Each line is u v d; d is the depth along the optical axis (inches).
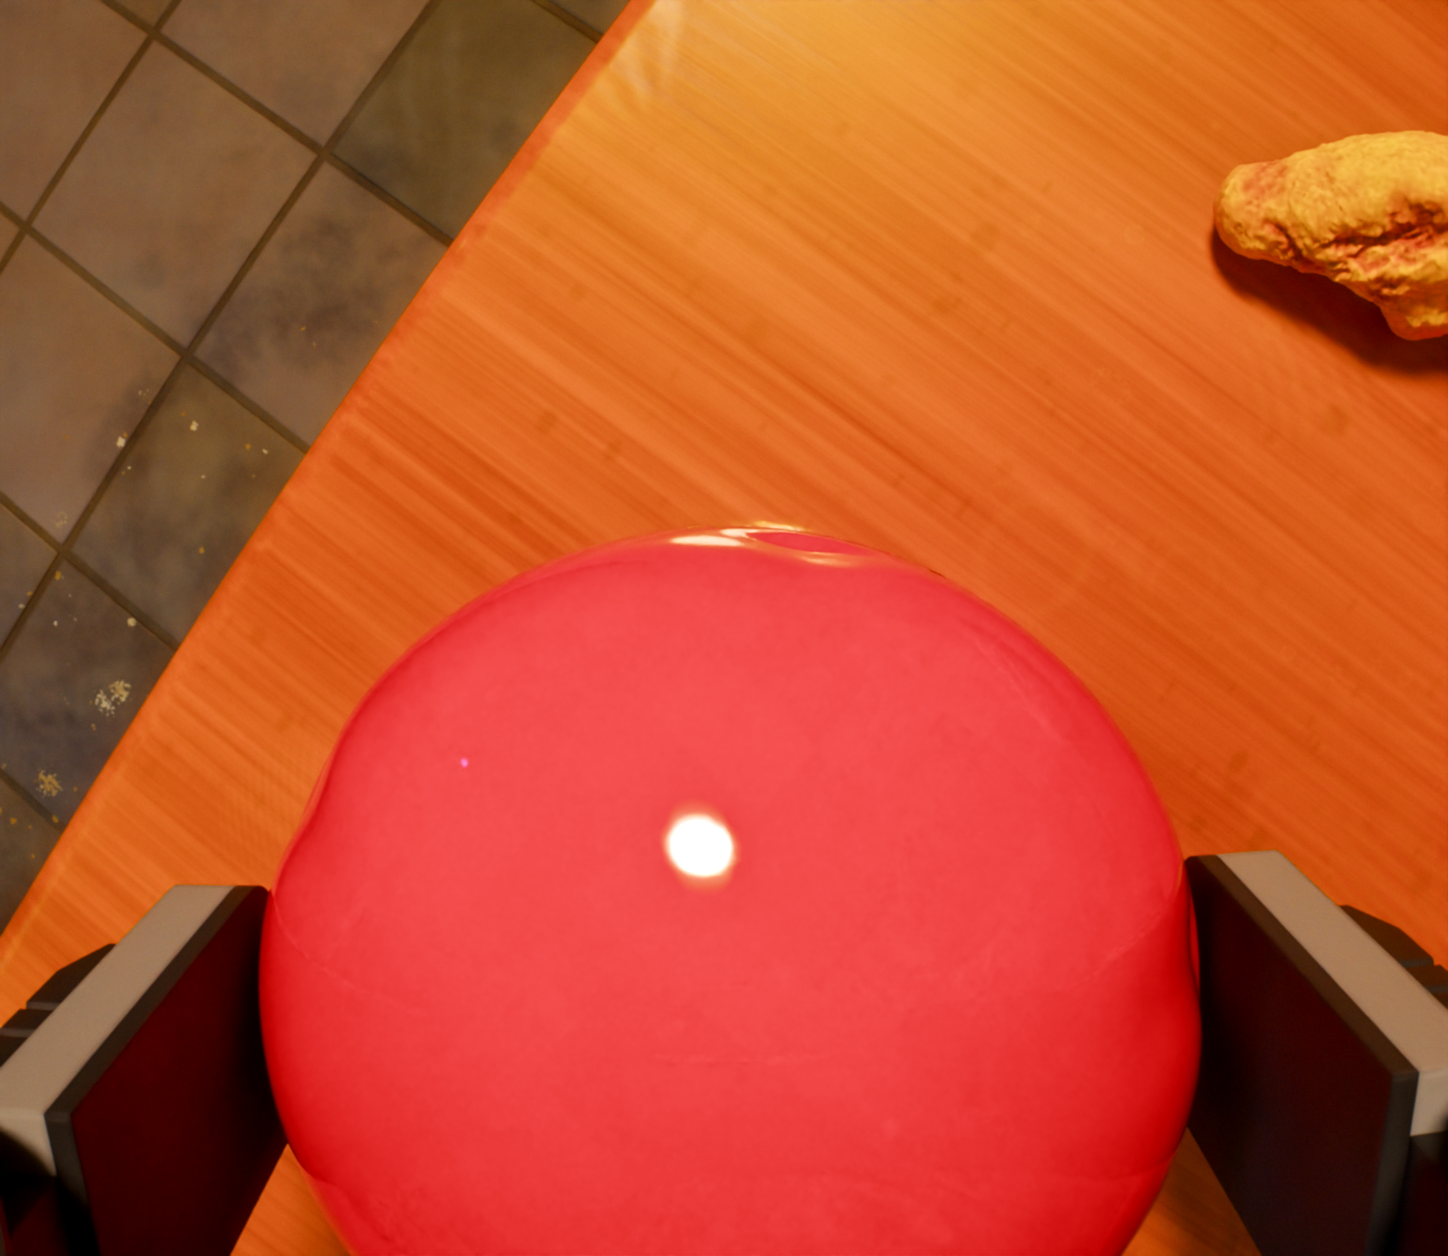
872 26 5.07
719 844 3.03
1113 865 3.26
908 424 5.09
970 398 5.06
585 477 5.22
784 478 5.14
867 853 3.04
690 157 5.15
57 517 43.83
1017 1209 3.02
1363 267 4.54
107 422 43.57
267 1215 5.42
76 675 43.87
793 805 3.07
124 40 43.33
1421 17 4.85
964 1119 2.96
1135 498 5.01
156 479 43.44
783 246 5.12
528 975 3.02
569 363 5.21
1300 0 4.90
